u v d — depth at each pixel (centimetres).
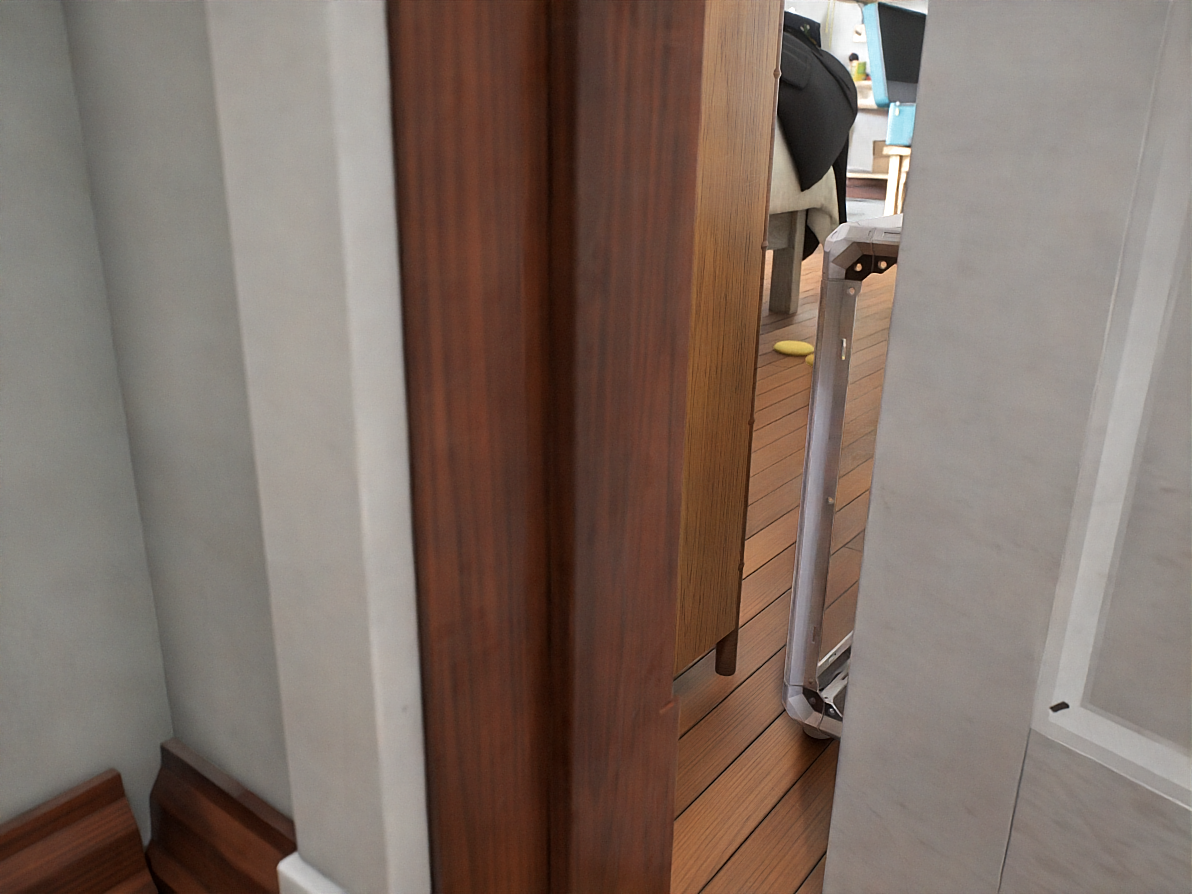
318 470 28.7
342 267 25.6
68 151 35.8
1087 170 42.4
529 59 28.6
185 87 31.2
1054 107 43.0
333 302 26.2
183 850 43.2
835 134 257.1
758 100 79.1
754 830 78.1
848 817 61.6
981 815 53.4
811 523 82.2
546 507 34.0
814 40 255.4
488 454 30.9
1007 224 45.7
